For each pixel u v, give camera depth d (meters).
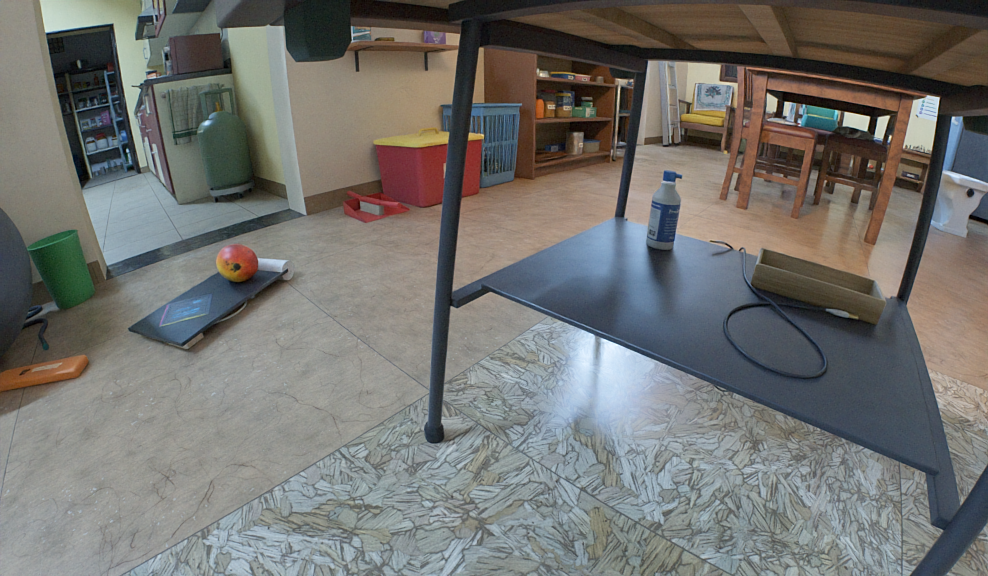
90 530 0.401
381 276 1.187
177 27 2.673
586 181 2.389
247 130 2.347
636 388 0.733
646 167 2.954
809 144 1.654
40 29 0.815
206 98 2.133
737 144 1.927
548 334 0.905
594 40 0.720
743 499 0.495
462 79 0.383
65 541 0.375
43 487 0.441
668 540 0.454
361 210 1.837
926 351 0.763
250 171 2.280
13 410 0.579
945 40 0.229
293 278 1.185
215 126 1.996
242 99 2.255
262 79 1.919
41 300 1.026
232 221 1.811
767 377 0.342
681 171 2.880
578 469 0.573
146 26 2.845
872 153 1.829
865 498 0.453
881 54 0.382
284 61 1.495
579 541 0.466
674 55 0.596
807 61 0.460
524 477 0.563
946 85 0.337
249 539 0.445
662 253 0.624
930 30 0.238
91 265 1.150
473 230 1.550
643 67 0.635
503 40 0.387
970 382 0.636
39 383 0.662
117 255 1.459
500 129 2.114
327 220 1.730
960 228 1.778
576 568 0.432
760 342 0.395
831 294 0.444
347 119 1.811
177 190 2.260
